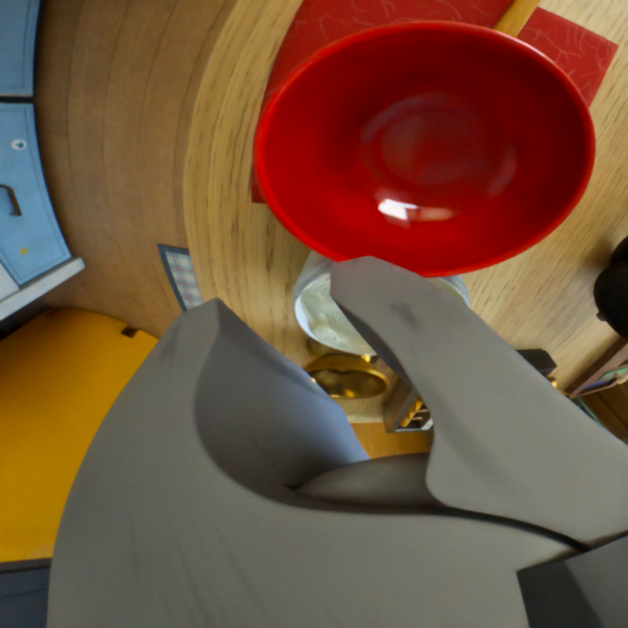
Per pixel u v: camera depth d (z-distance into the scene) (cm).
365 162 10.7
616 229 21.6
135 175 34.5
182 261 52.9
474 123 11.9
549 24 11.2
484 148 12.8
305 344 14.7
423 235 12.2
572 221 19.2
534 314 23.3
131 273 41.1
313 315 11.0
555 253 20.2
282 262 11.9
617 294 19.4
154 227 43.7
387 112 10.0
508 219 13.0
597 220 20.1
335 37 7.8
